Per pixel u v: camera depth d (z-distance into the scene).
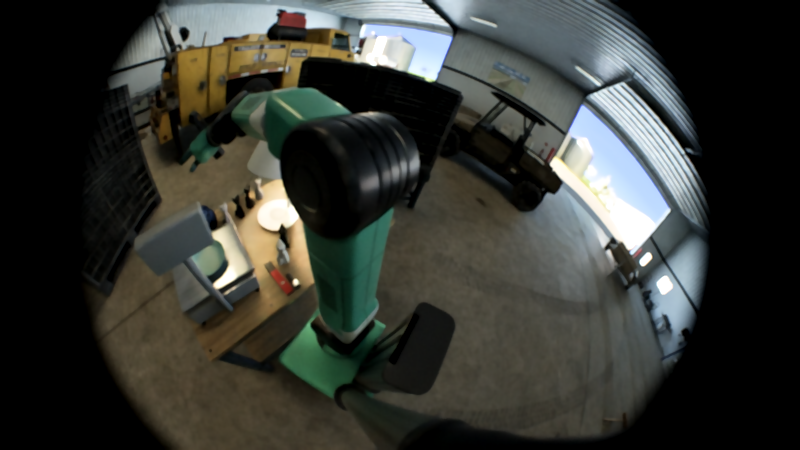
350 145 0.118
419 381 0.263
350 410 0.201
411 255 1.983
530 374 1.241
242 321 0.464
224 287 0.435
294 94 0.157
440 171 3.517
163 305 0.742
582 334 1.685
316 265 0.226
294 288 0.598
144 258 0.148
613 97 2.667
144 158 0.838
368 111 1.500
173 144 2.053
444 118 1.719
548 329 1.684
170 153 1.870
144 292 0.670
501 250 2.457
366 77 1.253
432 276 1.871
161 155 1.753
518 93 7.323
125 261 0.649
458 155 4.519
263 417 0.625
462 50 7.668
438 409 0.979
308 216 0.160
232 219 0.705
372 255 0.220
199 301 0.360
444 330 0.345
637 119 2.180
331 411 0.835
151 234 0.159
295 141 0.127
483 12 3.710
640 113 1.818
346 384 0.396
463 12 4.446
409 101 1.528
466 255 2.199
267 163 0.539
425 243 2.151
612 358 1.326
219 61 1.482
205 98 1.714
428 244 2.153
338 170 0.116
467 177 3.731
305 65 1.039
